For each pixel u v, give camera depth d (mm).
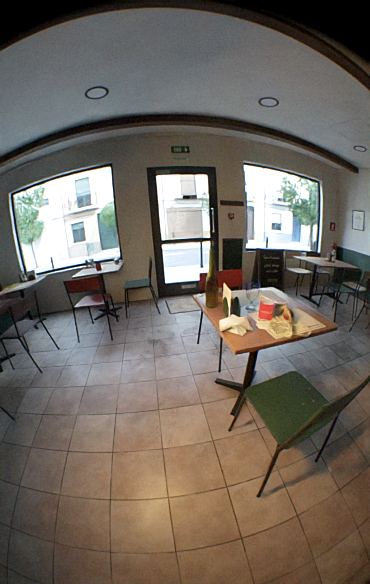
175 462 1011
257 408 825
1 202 2238
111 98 1100
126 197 2656
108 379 1725
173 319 2717
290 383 926
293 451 935
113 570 388
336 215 2997
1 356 2096
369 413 952
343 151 1566
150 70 719
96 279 2017
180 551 514
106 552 486
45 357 2067
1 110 571
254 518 624
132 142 2213
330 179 2592
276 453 620
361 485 521
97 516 680
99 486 856
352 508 425
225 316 1053
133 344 2228
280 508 634
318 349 1809
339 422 1004
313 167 2491
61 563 353
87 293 3311
